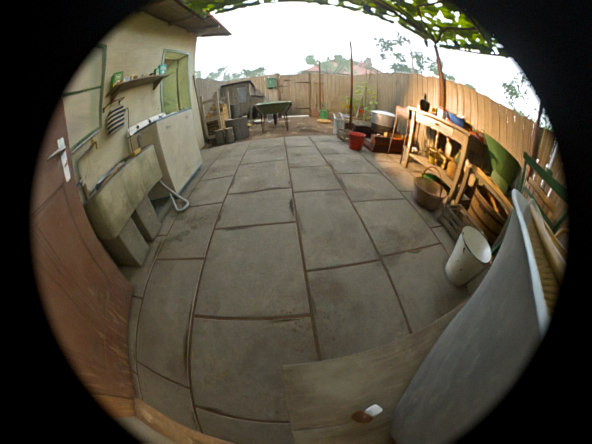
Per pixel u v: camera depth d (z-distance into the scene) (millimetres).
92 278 293
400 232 1023
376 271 824
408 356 195
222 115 2802
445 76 2509
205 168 1905
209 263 881
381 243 963
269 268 865
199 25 699
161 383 300
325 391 173
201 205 1308
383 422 91
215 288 767
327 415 134
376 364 199
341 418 124
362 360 209
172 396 264
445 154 1489
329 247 959
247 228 1088
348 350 548
